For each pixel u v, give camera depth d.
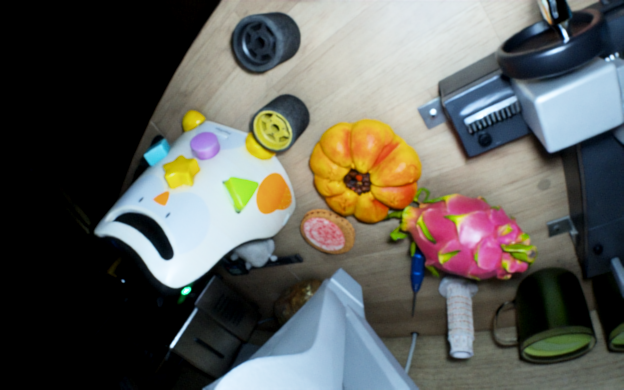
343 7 0.174
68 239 9.067
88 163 2.639
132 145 1.956
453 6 0.144
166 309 0.591
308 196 0.314
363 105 0.220
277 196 0.288
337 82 0.215
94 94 1.746
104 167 2.478
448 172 0.226
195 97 0.282
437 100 0.189
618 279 0.131
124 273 1.832
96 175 2.737
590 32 0.056
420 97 0.196
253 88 0.249
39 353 7.204
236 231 0.238
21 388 5.929
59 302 8.692
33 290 8.026
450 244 0.186
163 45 1.229
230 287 0.617
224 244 0.226
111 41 1.330
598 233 0.140
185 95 0.286
